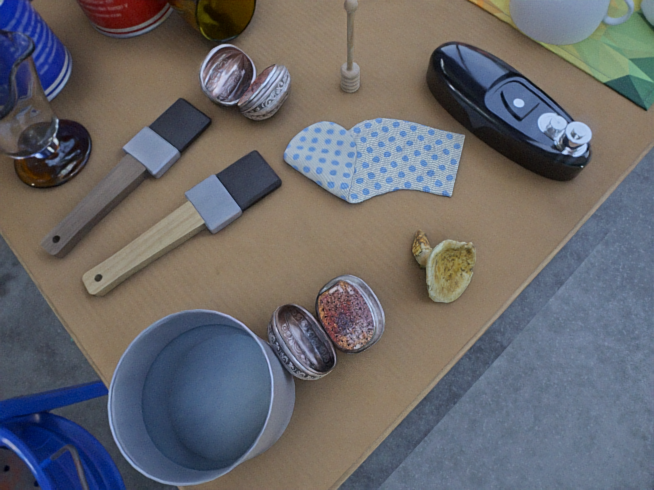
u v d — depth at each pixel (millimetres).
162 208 430
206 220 410
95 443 602
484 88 416
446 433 1099
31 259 417
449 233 410
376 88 471
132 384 290
